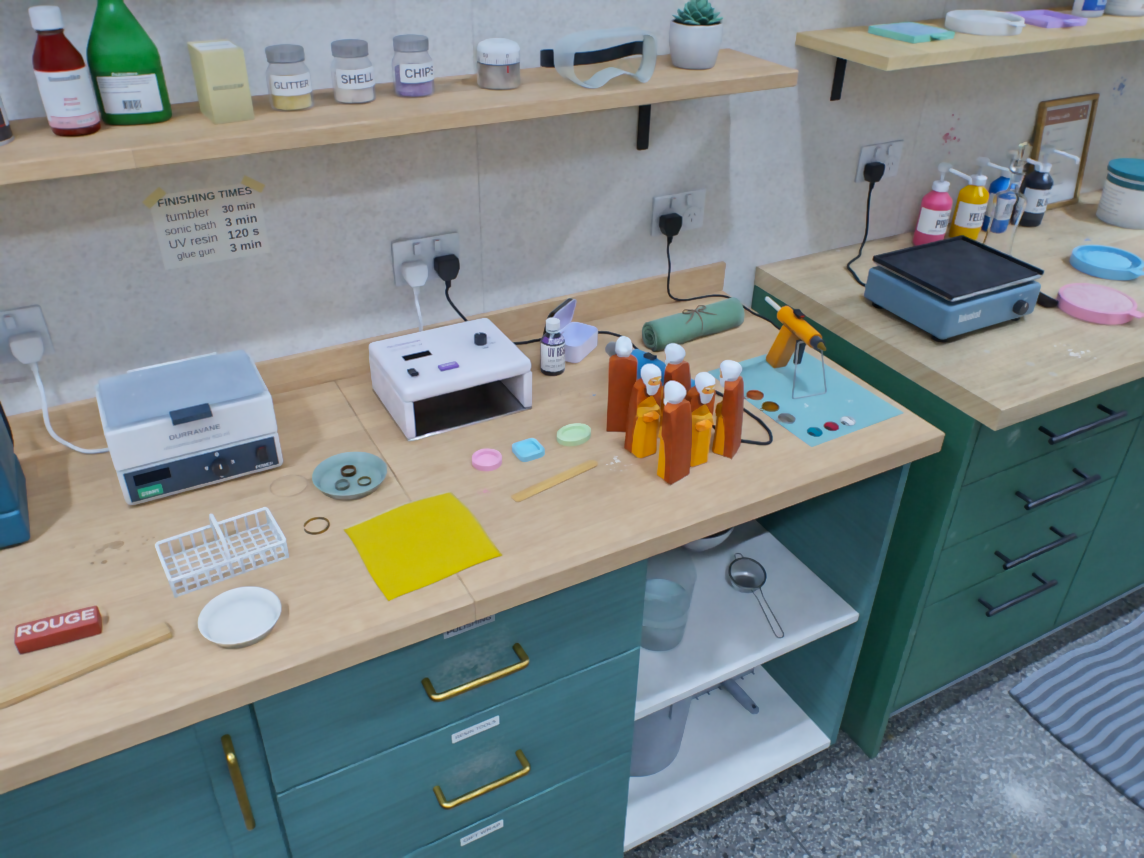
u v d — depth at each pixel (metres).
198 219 1.322
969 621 1.875
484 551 1.188
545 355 1.546
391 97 1.278
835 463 1.371
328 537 1.207
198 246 1.340
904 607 1.764
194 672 1.014
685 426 1.282
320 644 1.052
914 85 1.869
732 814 1.861
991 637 1.968
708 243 1.810
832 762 1.970
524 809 1.429
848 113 1.820
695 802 1.761
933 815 1.869
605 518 1.252
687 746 1.867
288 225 1.389
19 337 1.262
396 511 1.253
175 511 1.245
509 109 1.265
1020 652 2.244
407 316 1.565
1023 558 1.755
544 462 1.358
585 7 1.447
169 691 0.991
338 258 1.454
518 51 1.312
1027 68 2.006
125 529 1.212
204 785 1.085
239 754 1.080
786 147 1.786
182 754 1.038
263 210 1.360
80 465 1.328
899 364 1.618
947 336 1.612
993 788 1.924
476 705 1.248
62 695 0.984
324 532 1.215
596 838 1.581
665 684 1.553
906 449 1.413
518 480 1.320
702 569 1.794
